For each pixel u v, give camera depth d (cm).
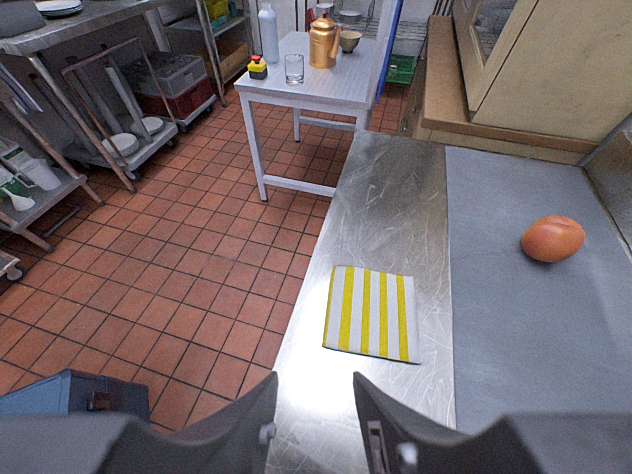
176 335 121.4
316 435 31.5
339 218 53.2
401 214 54.1
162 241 154.7
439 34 117.0
